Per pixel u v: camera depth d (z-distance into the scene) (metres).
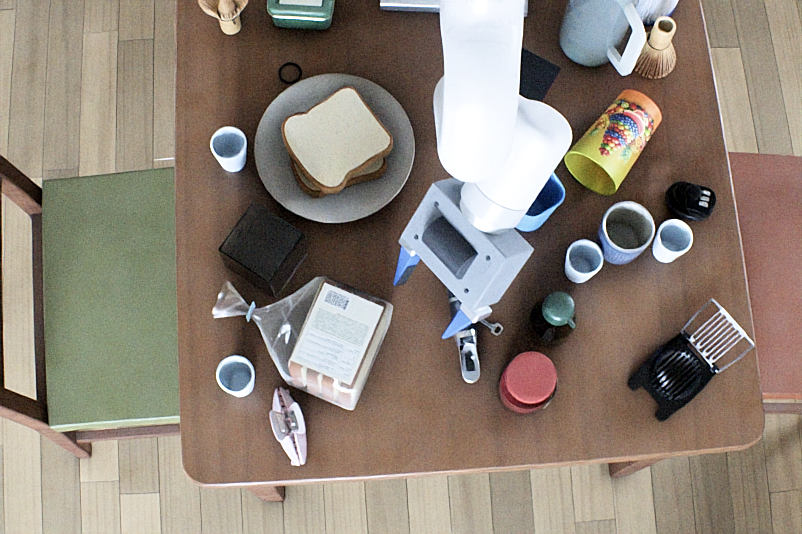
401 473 1.506
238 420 1.520
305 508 2.176
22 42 2.426
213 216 1.594
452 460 1.511
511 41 1.194
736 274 1.586
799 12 2.483
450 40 1.195
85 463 2.189
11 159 2.353
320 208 1.582
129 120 2.380
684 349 1.546
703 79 1.665
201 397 1.527
